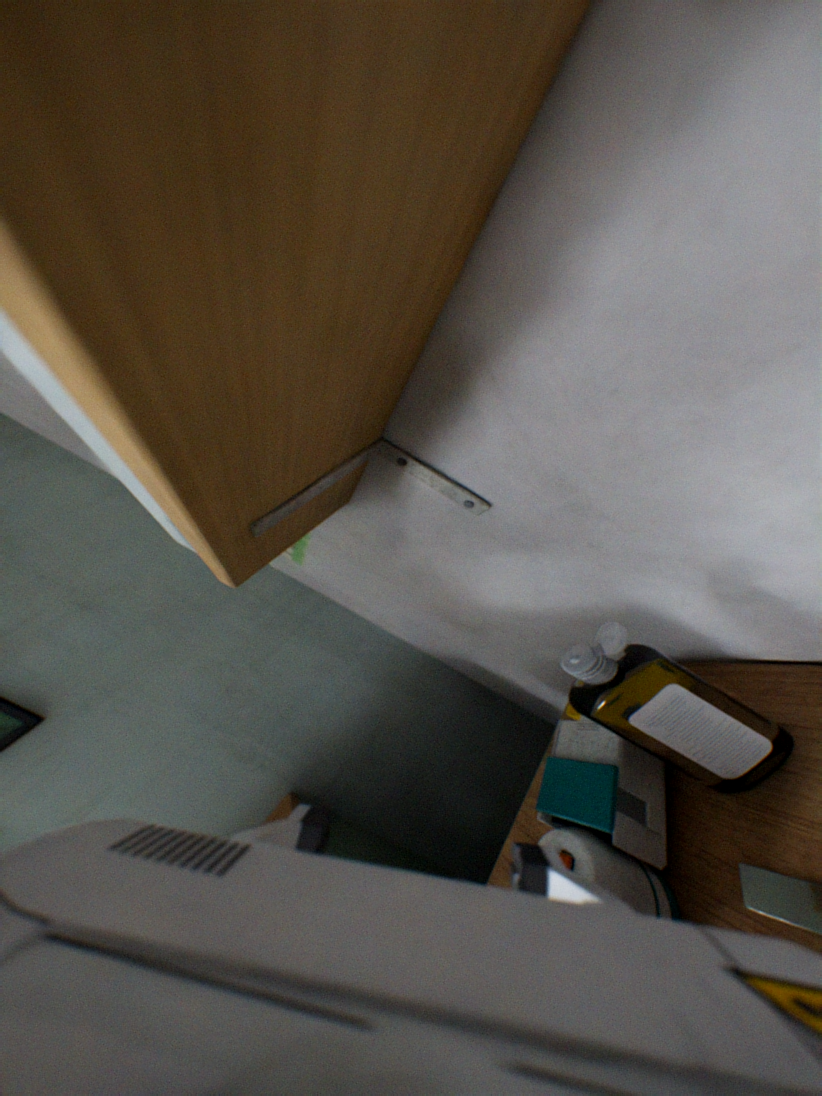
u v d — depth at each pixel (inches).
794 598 8.54
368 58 2.39
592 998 2.45
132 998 2.17
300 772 28.42
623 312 5.39
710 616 10.56
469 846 30.41
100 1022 2.02
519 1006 2.33
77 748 24.60
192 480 4.85
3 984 2.16
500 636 20.99
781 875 7.35
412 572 18.70
